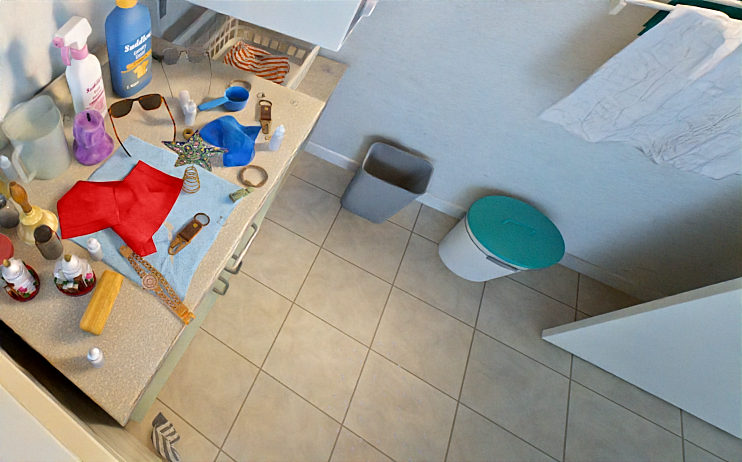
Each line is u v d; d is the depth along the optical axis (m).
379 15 1.343
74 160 0.850
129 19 0.799
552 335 1.379
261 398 1.340
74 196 0.768
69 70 0.780
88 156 0.824
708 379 1.148
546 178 1.397
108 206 0.762
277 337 1.456
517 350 1.405
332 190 1.837
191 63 1.035
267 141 0.865
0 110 0.847
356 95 1.608
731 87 0.803
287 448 1.255
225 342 1.452
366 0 0.835
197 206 0.770
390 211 1.608
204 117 0.915
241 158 0.806
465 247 1.468
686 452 1.218
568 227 1.475
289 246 1.674
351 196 1.683
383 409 1.310
